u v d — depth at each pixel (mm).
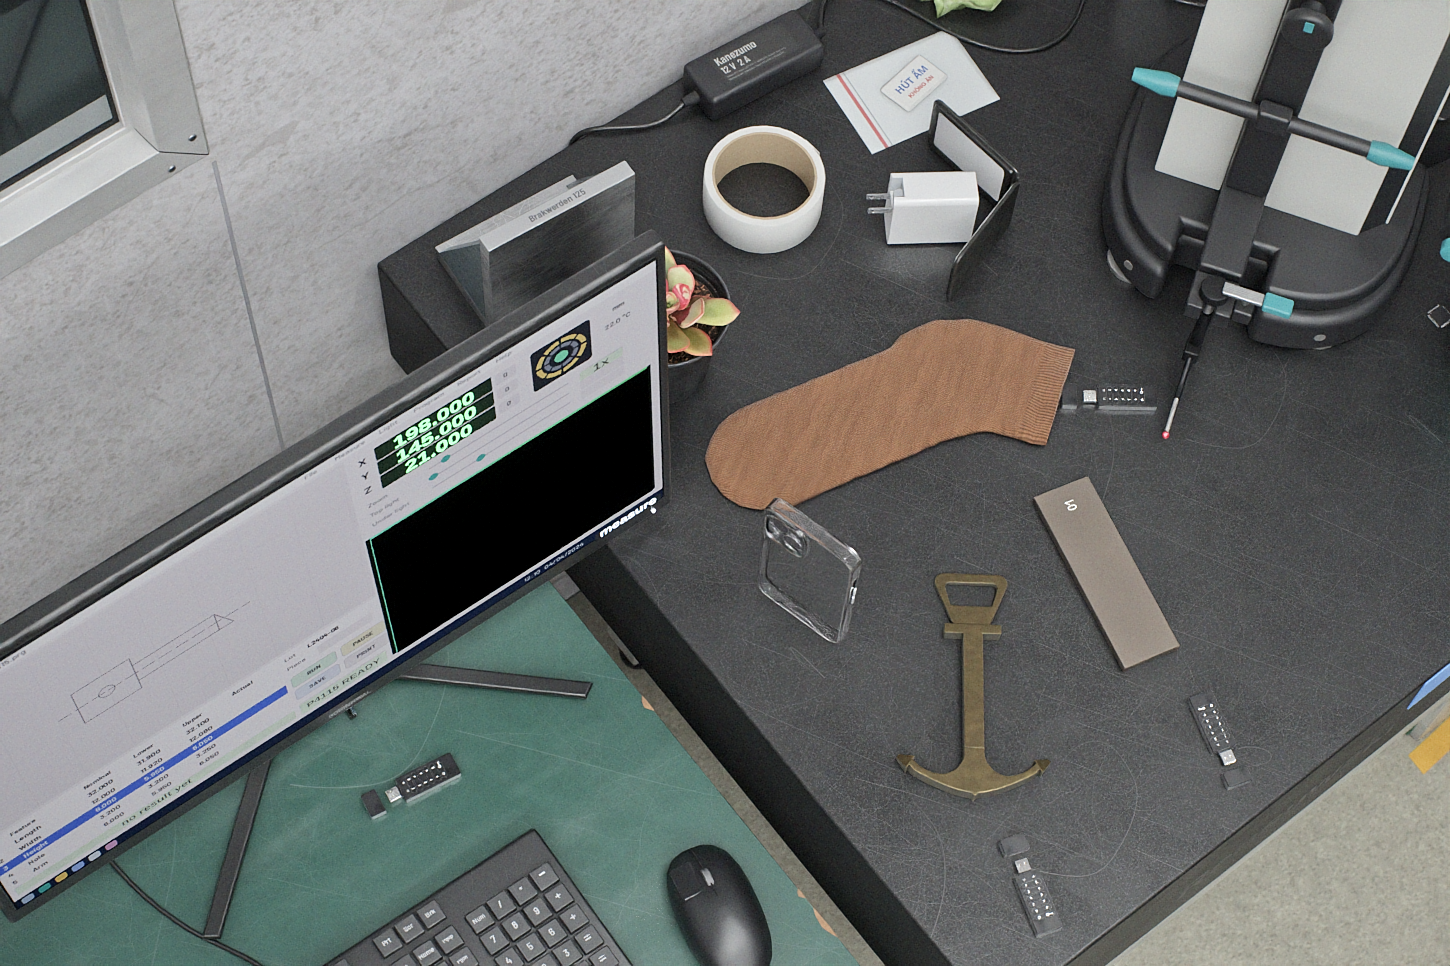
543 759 1929
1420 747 2815
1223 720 1869
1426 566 1938
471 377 1593
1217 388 1999
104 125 1732
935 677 1884
